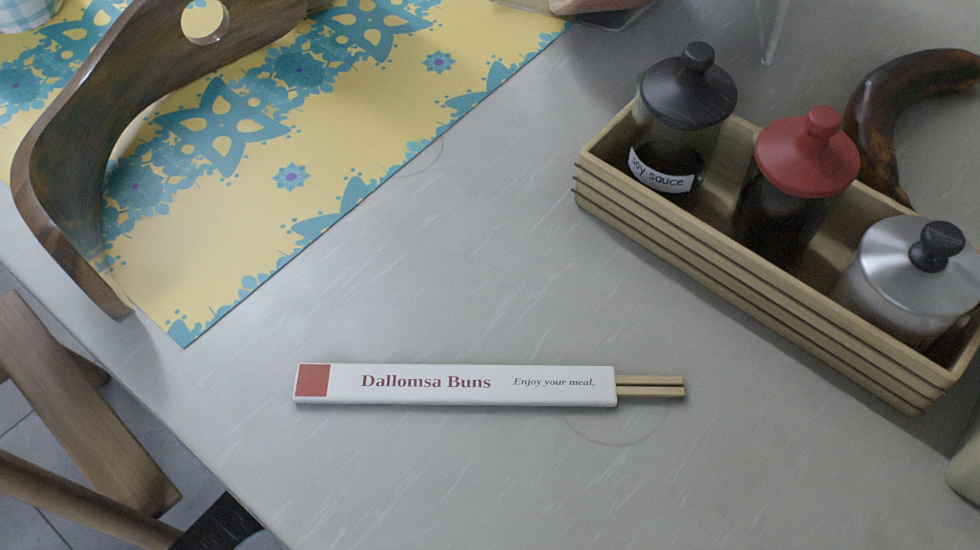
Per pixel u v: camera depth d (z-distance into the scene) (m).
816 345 0.477
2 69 0.630
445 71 0.626
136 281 0.521
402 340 0.497
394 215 0.550
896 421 0.466
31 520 1.177
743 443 0.459
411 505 0.441
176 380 0.483
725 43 0.643
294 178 0.567
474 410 0.471
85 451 0.903
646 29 0.653
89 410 0.931
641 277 0.522
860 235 0.519
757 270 0.470
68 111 0.525
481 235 0.541
